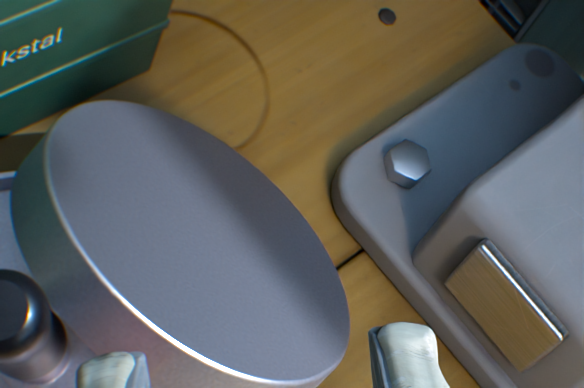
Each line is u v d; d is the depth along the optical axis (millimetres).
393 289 512
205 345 398
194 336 398
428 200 517
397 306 510
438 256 488
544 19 797
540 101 556
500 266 459
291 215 485
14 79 446
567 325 457
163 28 484
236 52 530
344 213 509
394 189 514
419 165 512
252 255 449
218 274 428
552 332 456
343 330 458
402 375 253
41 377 427
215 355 399
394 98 548
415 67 558
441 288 498
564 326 458
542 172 467
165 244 418
